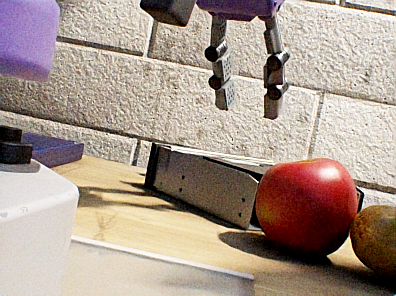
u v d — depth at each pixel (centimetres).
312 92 65.8
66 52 70.1
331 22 65.2
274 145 66.7
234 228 38.7
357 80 65.0
